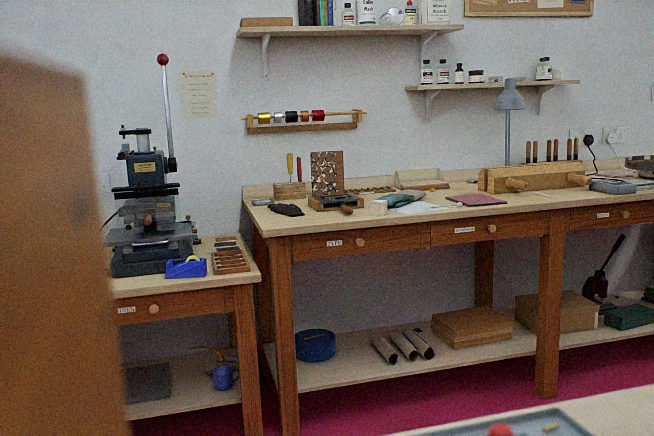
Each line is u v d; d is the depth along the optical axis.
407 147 2.790
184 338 2.696
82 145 0.339
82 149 0.338
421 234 2.168
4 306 0.178
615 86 3.013
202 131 2.538
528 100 2.903
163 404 2.162
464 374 2.705
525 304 2.706
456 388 2.579
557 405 1.015
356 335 2.718
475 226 2.217
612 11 2.926
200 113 2.520
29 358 0.198
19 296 0.194
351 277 2.847
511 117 2.897
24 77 0.225
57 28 2.321
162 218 2.161
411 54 2.707
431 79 2.623
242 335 2.063
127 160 2.107
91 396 0.298
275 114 2.507
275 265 2.043
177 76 2.469
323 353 2.457
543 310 2.395
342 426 2.319
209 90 2.511
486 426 0.944
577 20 2.886
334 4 2.403
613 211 2.363
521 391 2.528
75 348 0.271
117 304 1.936
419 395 2.533
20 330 0.191
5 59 0.202
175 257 2.065
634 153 3.122
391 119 2.743
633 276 3.278
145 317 1.968
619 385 2.539
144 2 2.382
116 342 0.401
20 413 0.183
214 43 2.481
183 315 2.000
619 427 0.940
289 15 2.536
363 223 2.064
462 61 2.776
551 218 2.290
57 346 0.238
